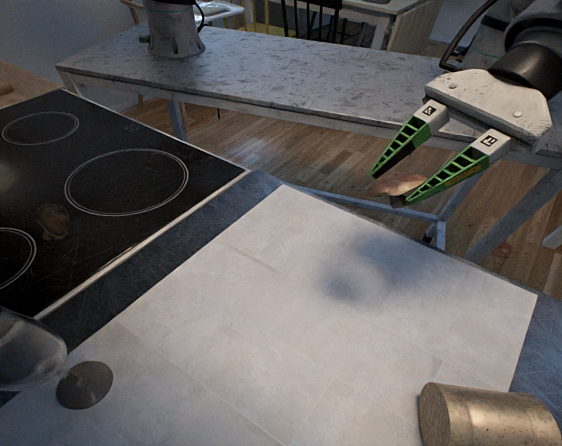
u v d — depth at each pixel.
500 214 1.844
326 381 0.399
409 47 2.412
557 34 0.267
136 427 0.360
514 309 0.474
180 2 0.858
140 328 0.435
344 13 2.194
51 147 0.687
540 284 1.539
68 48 1.953
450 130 0.739
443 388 0.339
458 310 0.469
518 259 1.634
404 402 0.387
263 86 0.850
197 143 2.195
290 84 0.863
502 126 0.284
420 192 0.307
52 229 0.539
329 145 2.234
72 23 1.899
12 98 0.823
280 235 0.551
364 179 2.005
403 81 0.900
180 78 0.863
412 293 0.485
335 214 0.589
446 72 0.870
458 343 0.437
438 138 0.753
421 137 0.331
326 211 0.593
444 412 0.321
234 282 0.487
